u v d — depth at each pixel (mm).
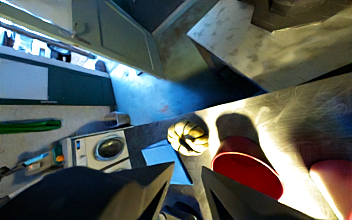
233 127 219
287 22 248
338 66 209
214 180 52
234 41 320
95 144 1379
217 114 239
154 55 1460
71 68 1976
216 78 1082
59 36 595
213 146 241
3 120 1217
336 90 147
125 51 1021
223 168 175
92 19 817
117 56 899
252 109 201
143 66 1160
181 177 272
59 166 1343
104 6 991
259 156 130
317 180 132
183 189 281
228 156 218
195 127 225
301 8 225
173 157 290
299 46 241
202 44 381
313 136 157
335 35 212
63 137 1537
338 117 145
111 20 1005
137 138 409
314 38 228
